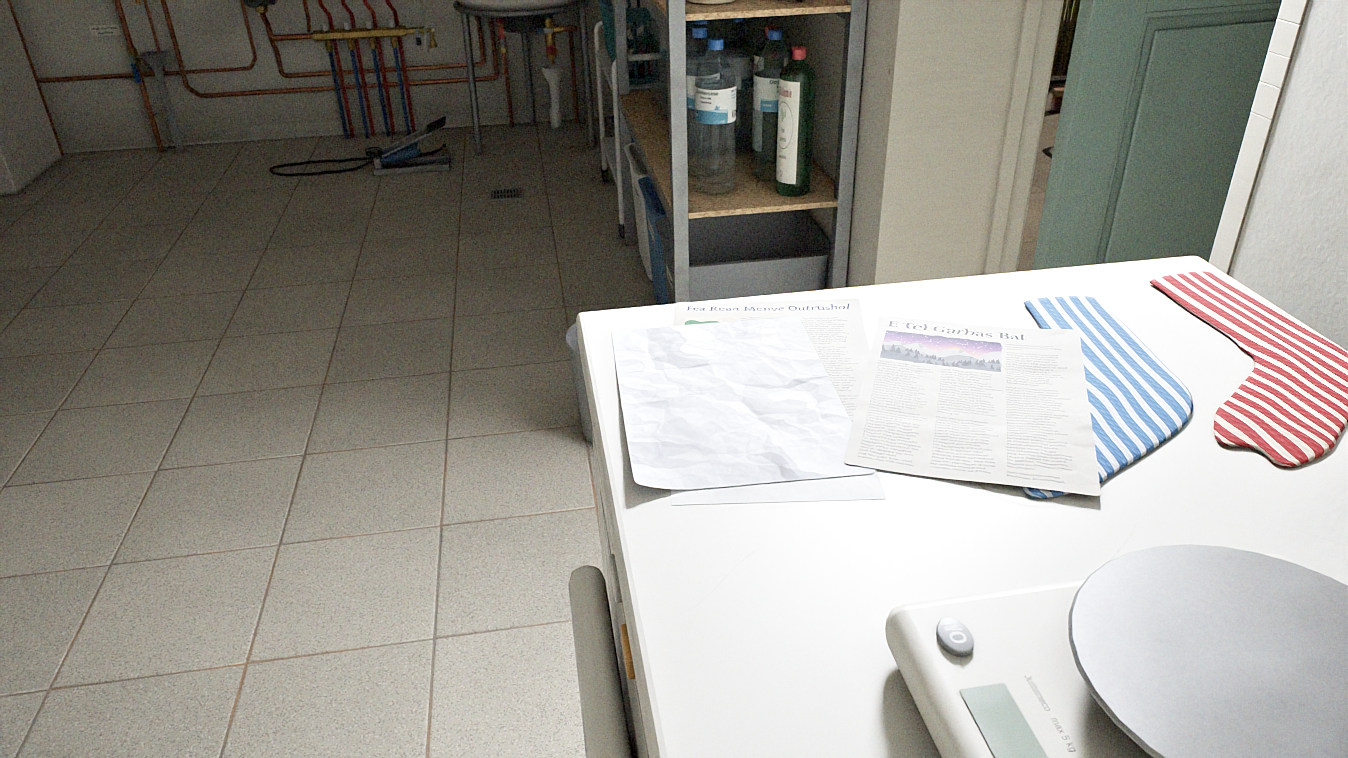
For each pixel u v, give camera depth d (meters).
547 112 4.272
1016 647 0.432
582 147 3.953
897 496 0.575
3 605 1.736
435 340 2.559
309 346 2.545
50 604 1.736
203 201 3.503
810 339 0.741
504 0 3.502
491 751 1.448
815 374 0.695
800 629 0.485
